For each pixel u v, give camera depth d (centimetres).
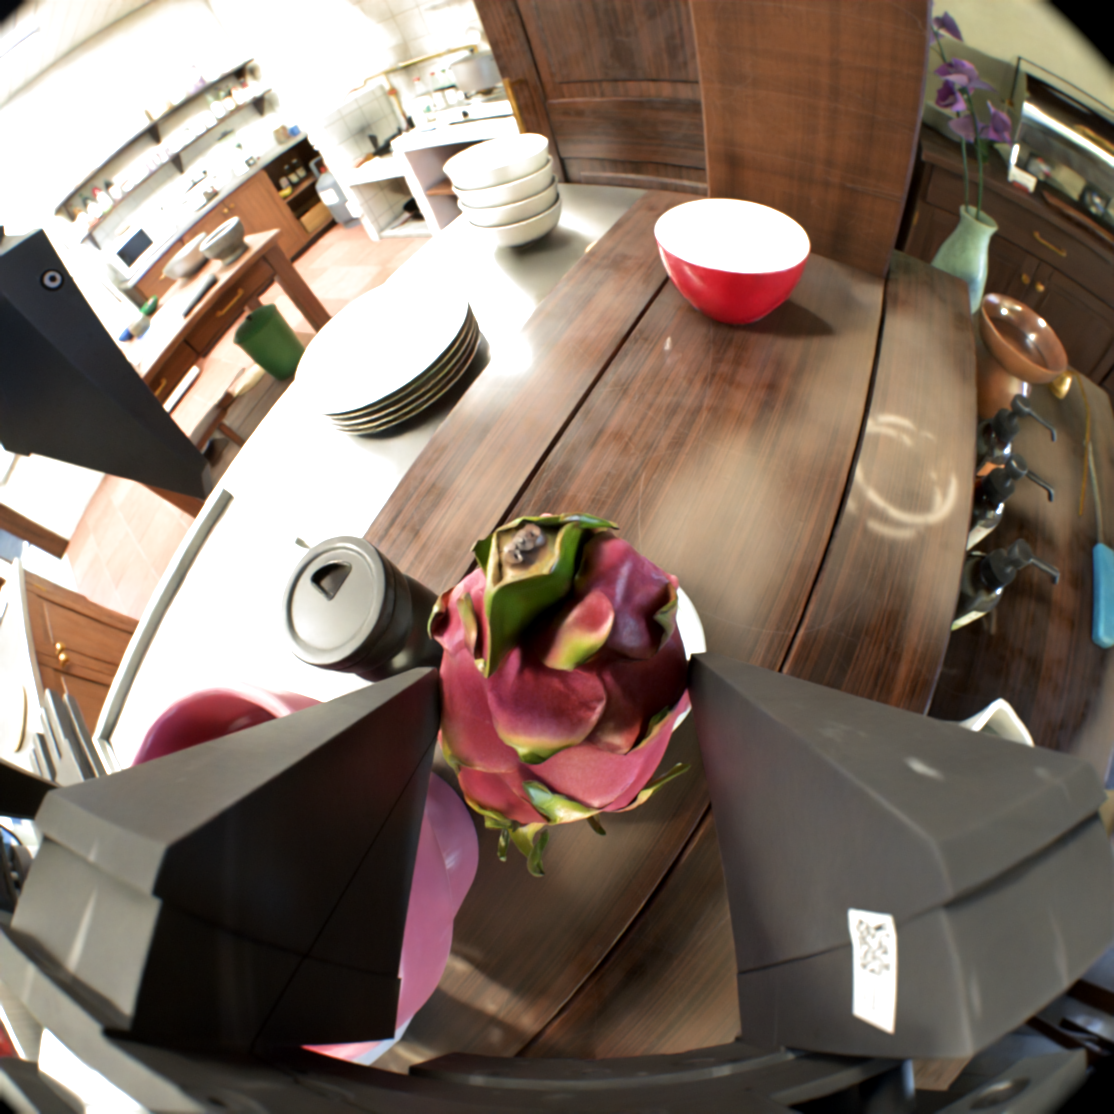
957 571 19.4
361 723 7.2
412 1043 16.5
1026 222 60.0
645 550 24.7
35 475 201.6
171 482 10.5
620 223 37.4
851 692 19.2
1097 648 23.4
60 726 27.6
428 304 52.1
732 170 27.9
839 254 29.1
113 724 47.7
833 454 23.9
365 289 228.5
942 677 29.3
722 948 16.1
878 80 13.7
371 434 53.4
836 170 22.5
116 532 217.0
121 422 8.5
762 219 25.9
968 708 27.5
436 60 154.9
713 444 26.1
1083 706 22.4
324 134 176.8
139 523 210.0
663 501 25.5
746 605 22.3
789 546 22.7
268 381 179.0
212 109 168.2
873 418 24.0
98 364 7.5
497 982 17.6
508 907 19.3
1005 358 27.6
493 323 55.9
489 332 55.3
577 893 18.9
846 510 22.5
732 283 23.8
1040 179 56.1
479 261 63.4
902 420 23.4
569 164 66.0
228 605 48.7
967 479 20.9
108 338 7.8
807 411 25.3
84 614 108.3
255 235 128.7
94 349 7.4
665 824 19.3
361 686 25.8
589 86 48.6
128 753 45.2
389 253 241.0
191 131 171.6
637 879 18.6
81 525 242.3
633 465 26.8
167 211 202.0
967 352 23.7
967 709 27.5
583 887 19.0
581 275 35.0
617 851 19.3
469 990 17.6
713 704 9.0
